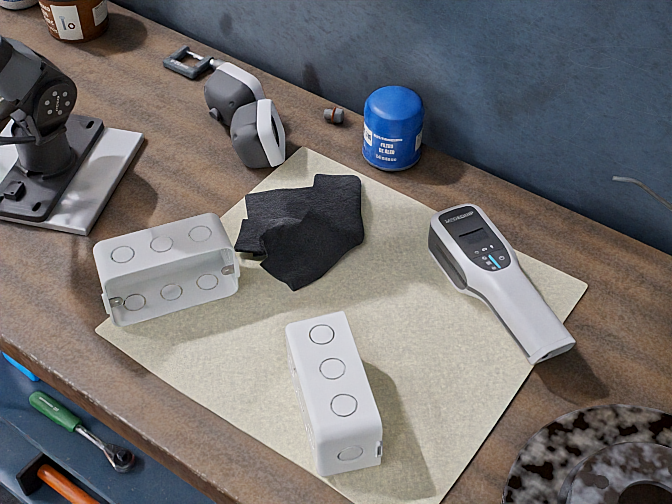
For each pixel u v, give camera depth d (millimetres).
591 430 888
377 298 1020
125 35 1366
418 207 1117
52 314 1009
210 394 933
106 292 977
